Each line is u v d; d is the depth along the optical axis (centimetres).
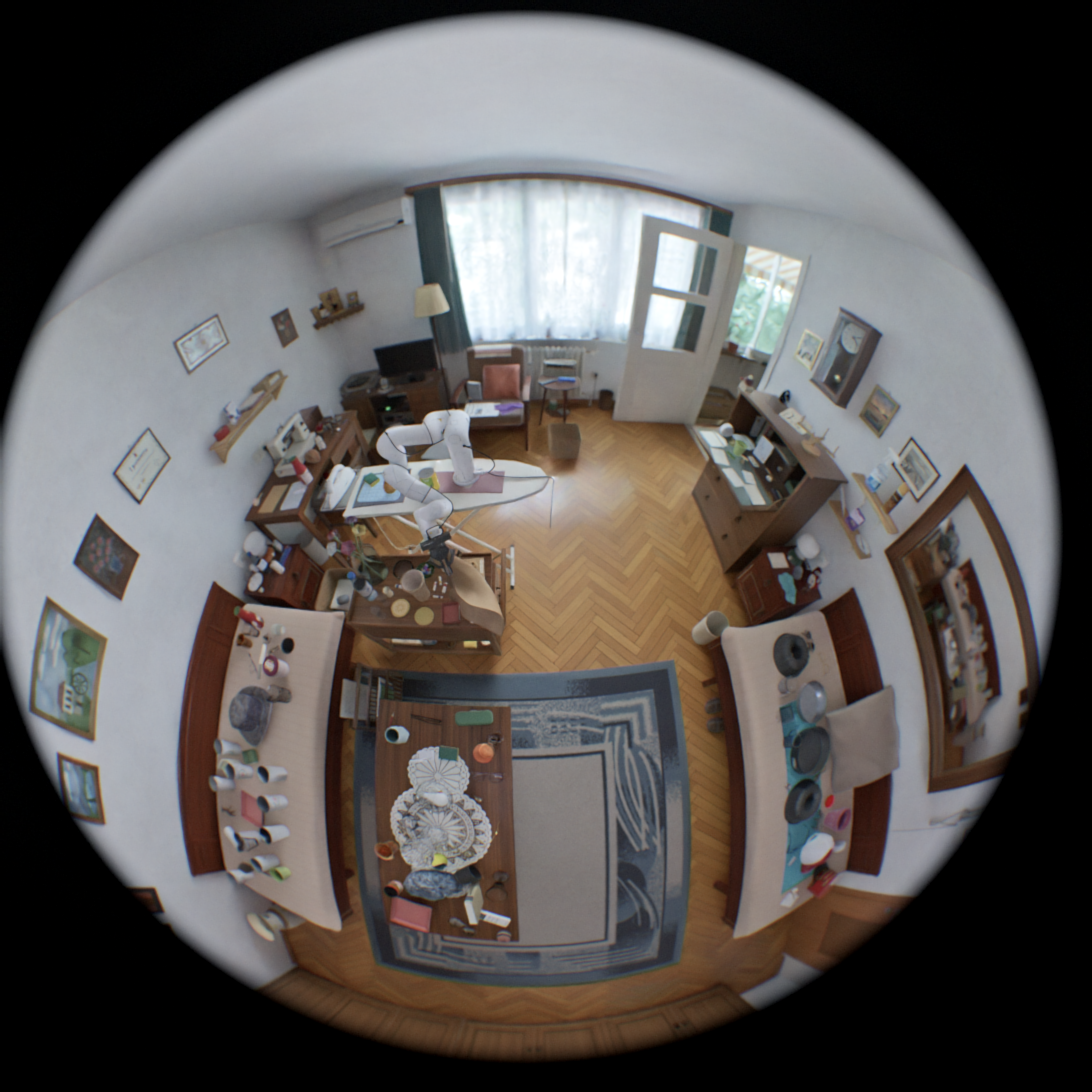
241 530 146.5
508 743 107.0
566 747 141.8
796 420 134.4
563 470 263.8
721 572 201.5
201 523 111.5
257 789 76.0
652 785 124.0
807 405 132.7
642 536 222.1
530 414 316.8
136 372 46.0
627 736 143.0
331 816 89.5
